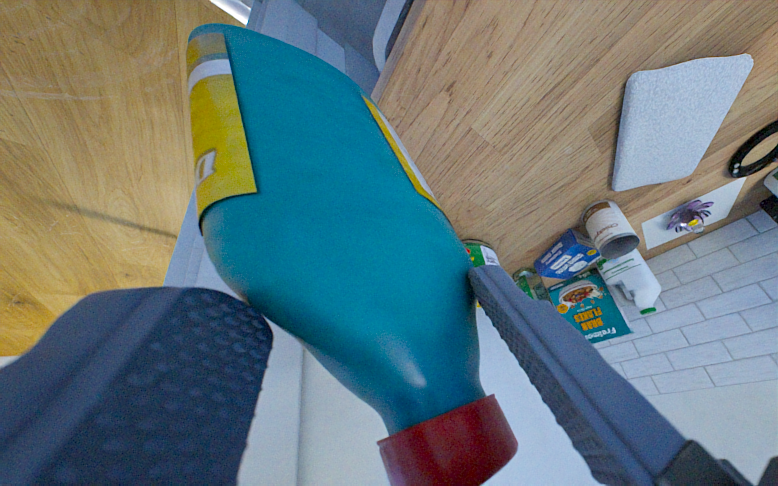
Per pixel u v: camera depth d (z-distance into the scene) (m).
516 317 0.058
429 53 0.159
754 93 0.246
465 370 0.073
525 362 0.062
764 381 0.495
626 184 0.315
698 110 0.233
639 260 0.496
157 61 0.502
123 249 0.902
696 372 0.562
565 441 0.457
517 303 0.061
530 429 0.402
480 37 0.157
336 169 0.064
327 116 0.077
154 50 0.488
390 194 0.069
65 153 0.605
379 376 0.058
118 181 0.690
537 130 0.228
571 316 0.627
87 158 0.625
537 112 0.212
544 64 0.180
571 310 0.630
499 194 0.295
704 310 0.566
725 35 0.190
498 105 0.199
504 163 0.254
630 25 0.170
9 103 0.508
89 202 0.724
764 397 0.493
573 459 0.448
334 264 0.053
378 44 0.435
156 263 1.001
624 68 0.195
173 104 0.568
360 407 0.240
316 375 0.226
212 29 0.082
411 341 0.061
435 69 0.167
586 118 0.228
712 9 0.173
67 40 0.453
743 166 0.357
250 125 0.061
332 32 0.522
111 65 0.493
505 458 0.063
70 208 0.727
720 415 0.532
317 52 0.469
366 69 0.548
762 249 0.514
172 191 0.750
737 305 0.530
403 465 0.054
